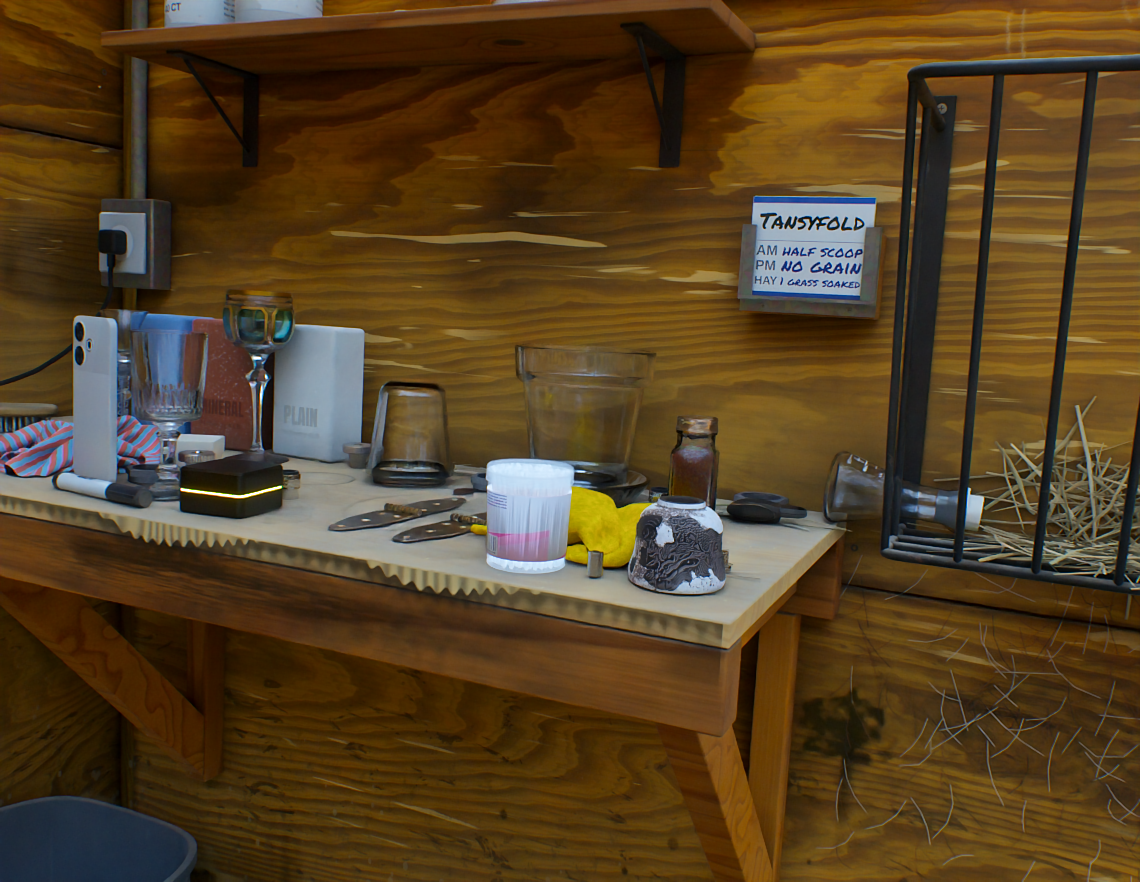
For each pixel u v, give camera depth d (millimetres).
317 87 1363
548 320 1257
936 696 1110
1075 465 1036
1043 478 892
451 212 1298
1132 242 1000
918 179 961
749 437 1168
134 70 1455
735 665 737
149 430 1246
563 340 1251
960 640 1095
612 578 813
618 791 1272
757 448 1166
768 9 1120
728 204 1156
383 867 1428
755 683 1150
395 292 1341
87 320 1061
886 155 1084
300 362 1282
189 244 1473
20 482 1055
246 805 1519
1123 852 1049
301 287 1401
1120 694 1037
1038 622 1063
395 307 1343
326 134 1363
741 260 1103
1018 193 1036
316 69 1342
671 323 1194
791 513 1044
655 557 777
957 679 1100
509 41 1140
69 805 1490
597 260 1224
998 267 1050
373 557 836
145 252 1453
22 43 1451
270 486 977
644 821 1262
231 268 1446
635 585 796
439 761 1375
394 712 1398
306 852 1481
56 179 1521
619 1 1009
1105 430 1023
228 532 893
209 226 1456
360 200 1351
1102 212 1008
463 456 1321
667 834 1251
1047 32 1014
